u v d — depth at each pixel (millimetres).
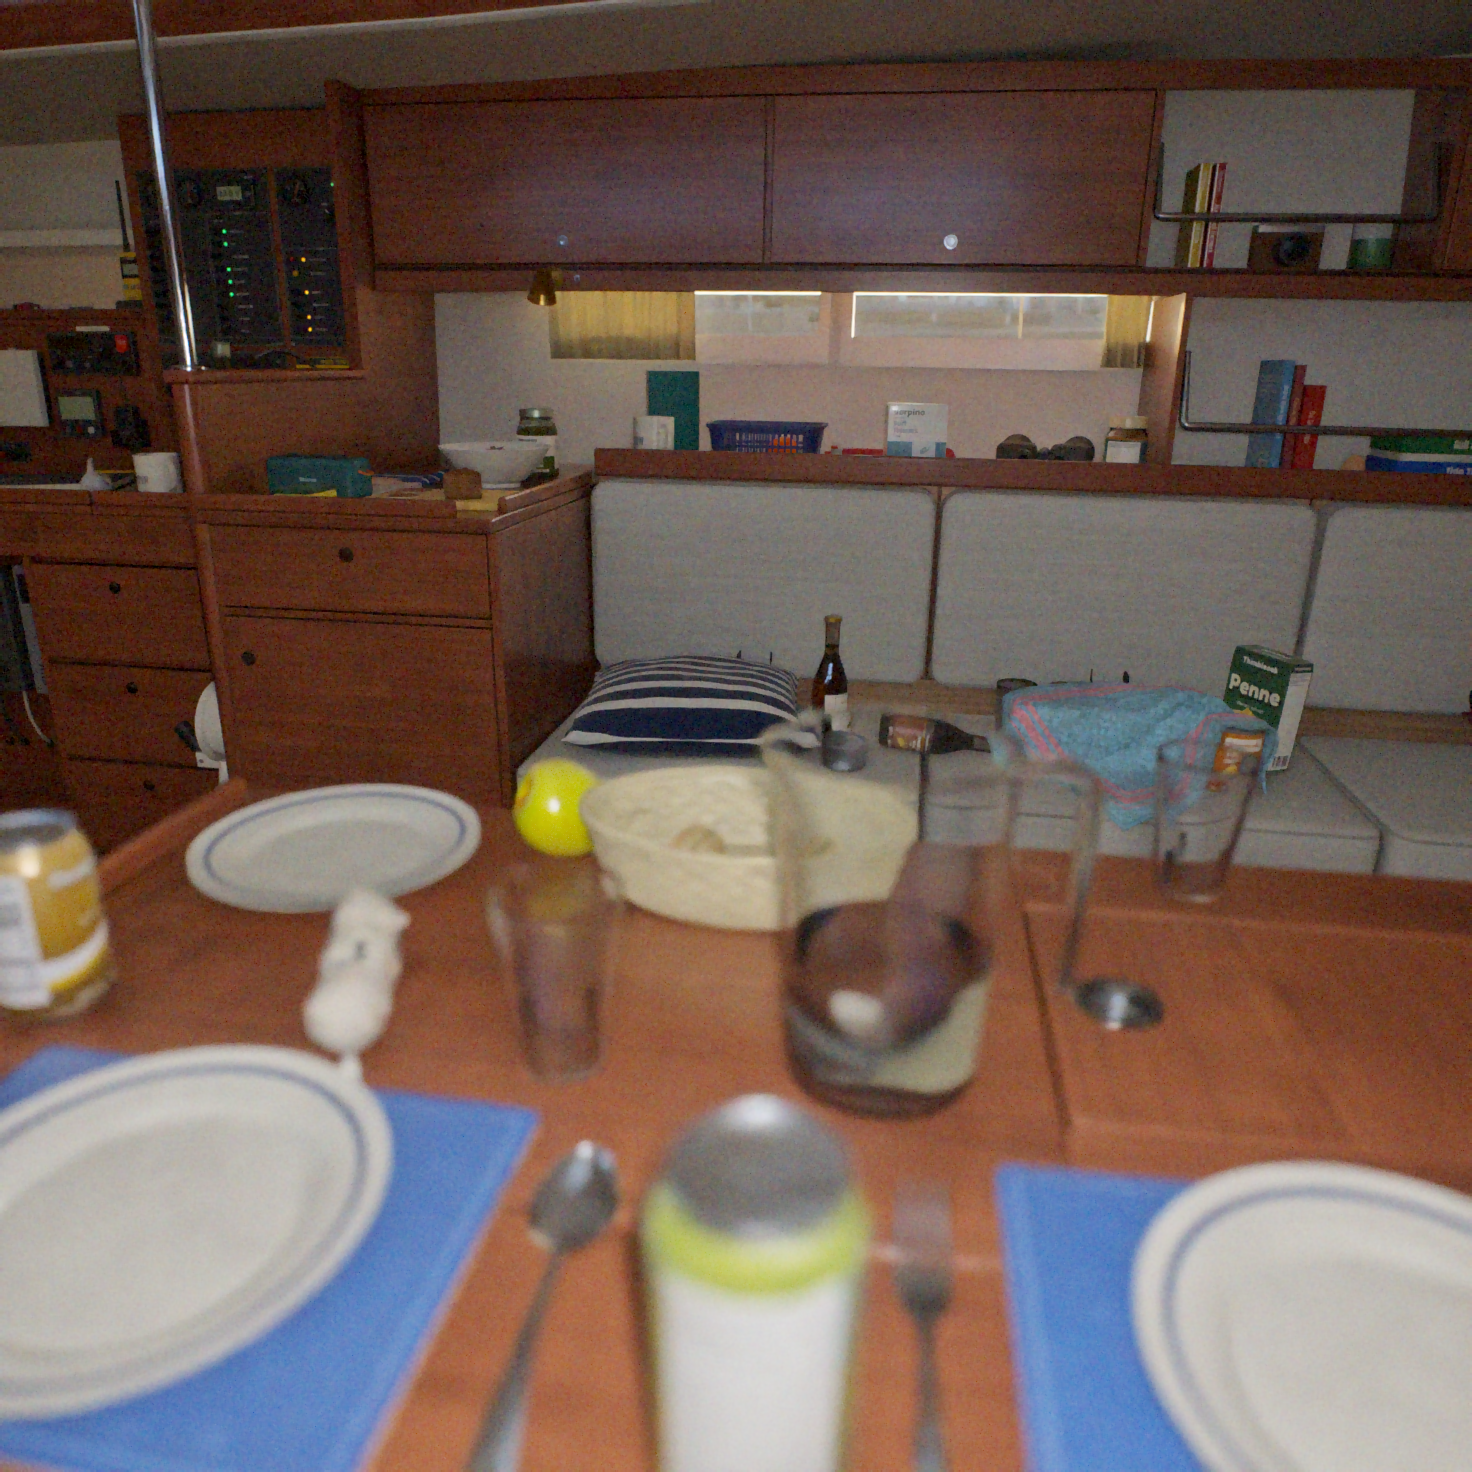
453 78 2049
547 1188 501
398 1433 393
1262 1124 560
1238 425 1964
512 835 890
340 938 638
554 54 1906
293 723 1823
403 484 1999
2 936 595
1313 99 2087
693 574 2130
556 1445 390
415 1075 590
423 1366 419
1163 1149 541
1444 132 1918
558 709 2029
